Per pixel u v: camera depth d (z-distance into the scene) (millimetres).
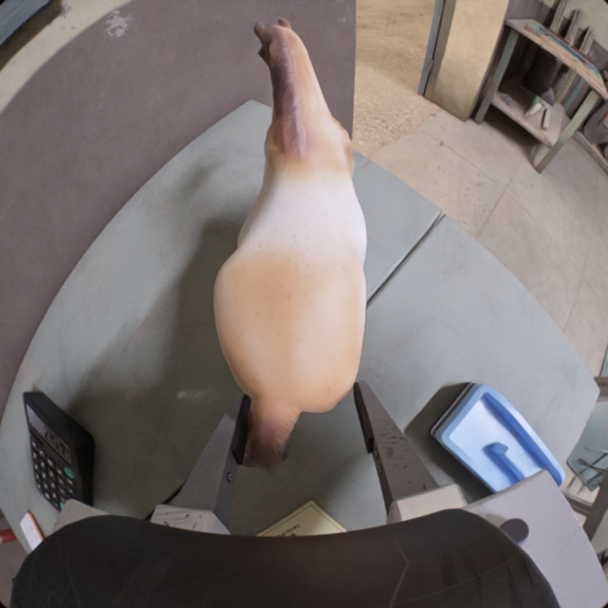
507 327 185
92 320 221
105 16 79
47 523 164
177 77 187
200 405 194
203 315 210
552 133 884
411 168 1092
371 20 1602
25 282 189
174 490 178
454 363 184
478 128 1138
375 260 208
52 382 211
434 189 1057
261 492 174
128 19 97
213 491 66
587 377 161
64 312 228
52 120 119
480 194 1035
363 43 1447
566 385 164
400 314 197
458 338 188
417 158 1104
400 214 216
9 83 56
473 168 1072
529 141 1102
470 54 745
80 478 164
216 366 200
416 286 200
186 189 244
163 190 247
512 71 1164
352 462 175
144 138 216
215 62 201
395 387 185
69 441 160
